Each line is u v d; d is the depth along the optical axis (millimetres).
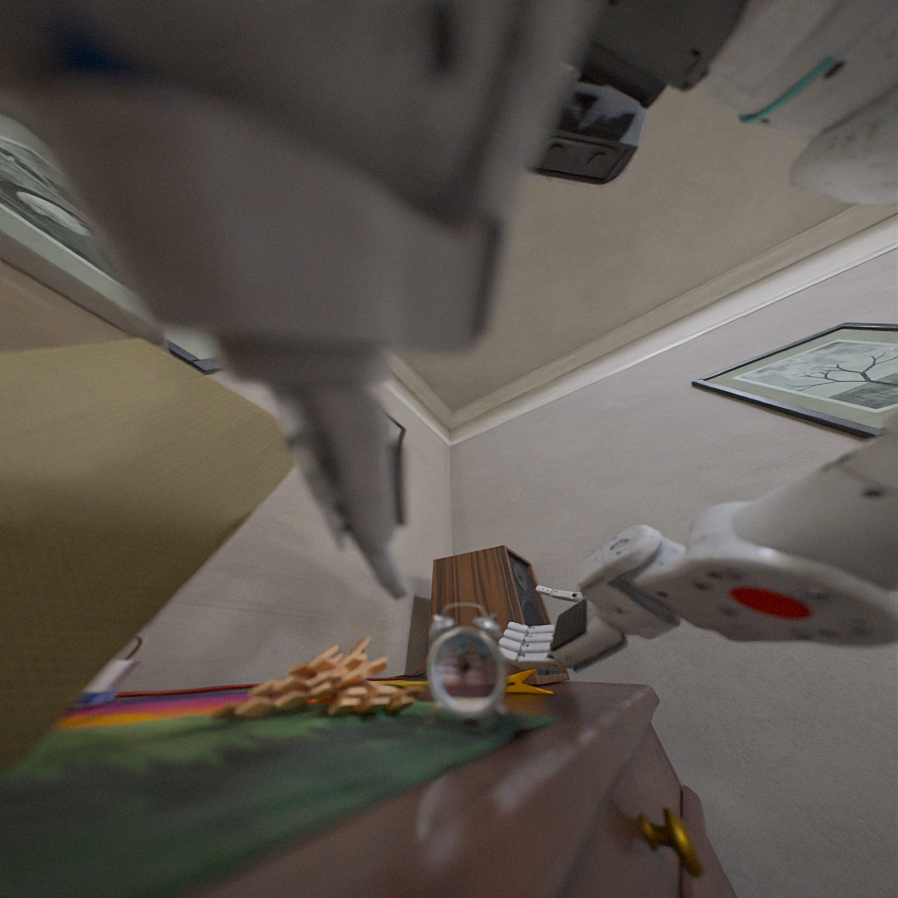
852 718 357
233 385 612
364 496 81
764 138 965
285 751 108
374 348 65
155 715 169
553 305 1427
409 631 638
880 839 298
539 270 1299
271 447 237
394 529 105
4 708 89
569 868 113
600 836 150
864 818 310
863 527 115
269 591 441
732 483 657
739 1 133
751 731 392
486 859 65
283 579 470
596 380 1379
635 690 357
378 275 52
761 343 945
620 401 1147
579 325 1511
